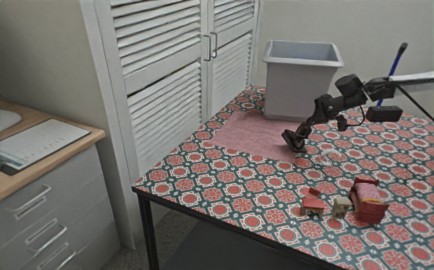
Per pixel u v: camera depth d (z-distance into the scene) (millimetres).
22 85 1402
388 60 2235
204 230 1650
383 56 2235
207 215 1002
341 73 2418
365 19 2164
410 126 1501
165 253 1782
